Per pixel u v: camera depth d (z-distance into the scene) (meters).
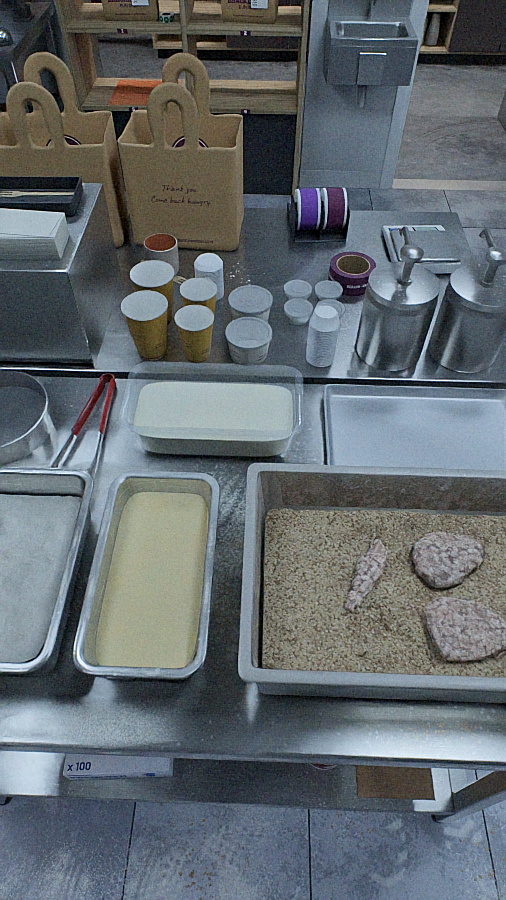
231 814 1.490
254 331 1.253
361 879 1.408
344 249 1.504
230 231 1.448
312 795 1.327
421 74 4.652
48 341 1.171
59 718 0.793
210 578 0.815
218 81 3.295
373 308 1.132
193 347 1.186
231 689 0.818
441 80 4.576
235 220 1.429
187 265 1.456
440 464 1.067
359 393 1.171
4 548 0.893
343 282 1.358
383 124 3.224
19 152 1.307
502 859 1.434
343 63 2.711
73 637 0.863
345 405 1.158
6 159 1.318
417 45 2.647
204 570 0.825
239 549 0.956
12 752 1.379
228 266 1.454
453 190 3.495
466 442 1.100
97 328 1.234
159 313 1.215
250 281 1.416
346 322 1.320
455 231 1.560
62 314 1.115
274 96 3.166
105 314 1.292
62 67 1.331
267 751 0.768
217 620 0.880
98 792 1.329
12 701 0.806
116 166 1.460
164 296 1.174
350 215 1.608
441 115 4.165
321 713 0.798
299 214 1.459
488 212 3.339
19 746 0.774
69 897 1.384
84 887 1.396
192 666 0.739
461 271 1.152
